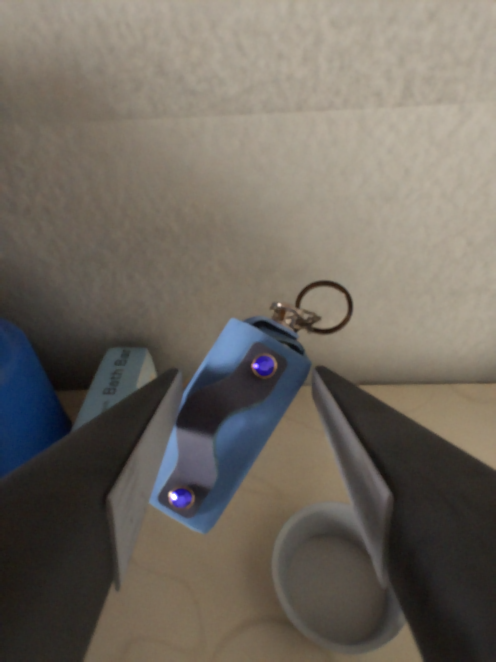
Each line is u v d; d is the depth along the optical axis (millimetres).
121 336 343
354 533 266
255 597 250
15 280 308
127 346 351
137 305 322
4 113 234
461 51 212
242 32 208
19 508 73
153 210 270
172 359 360
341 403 123
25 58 217
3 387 248
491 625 51
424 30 207
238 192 262
